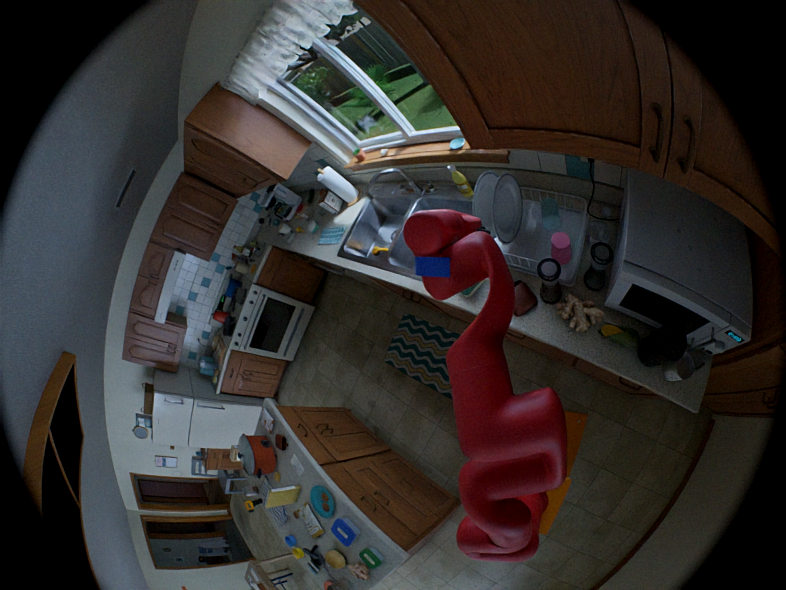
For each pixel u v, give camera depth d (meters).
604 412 1.094
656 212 0.335
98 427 1.191
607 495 0.870
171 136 1.248
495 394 0.277
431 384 1.889
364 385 2.280
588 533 0.822
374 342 2.345
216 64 0.538
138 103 0.391
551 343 0.704
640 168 0.231
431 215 0.356
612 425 1.032
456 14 0.151
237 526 3.236
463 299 0.940
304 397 2.757
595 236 0.615
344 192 1.484
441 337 1.950
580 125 0.255
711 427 0.438
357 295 2.654
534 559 0.954
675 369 0.351
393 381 2.107
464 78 0.295
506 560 0.322
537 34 0.129
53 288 0.337
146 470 2.116
